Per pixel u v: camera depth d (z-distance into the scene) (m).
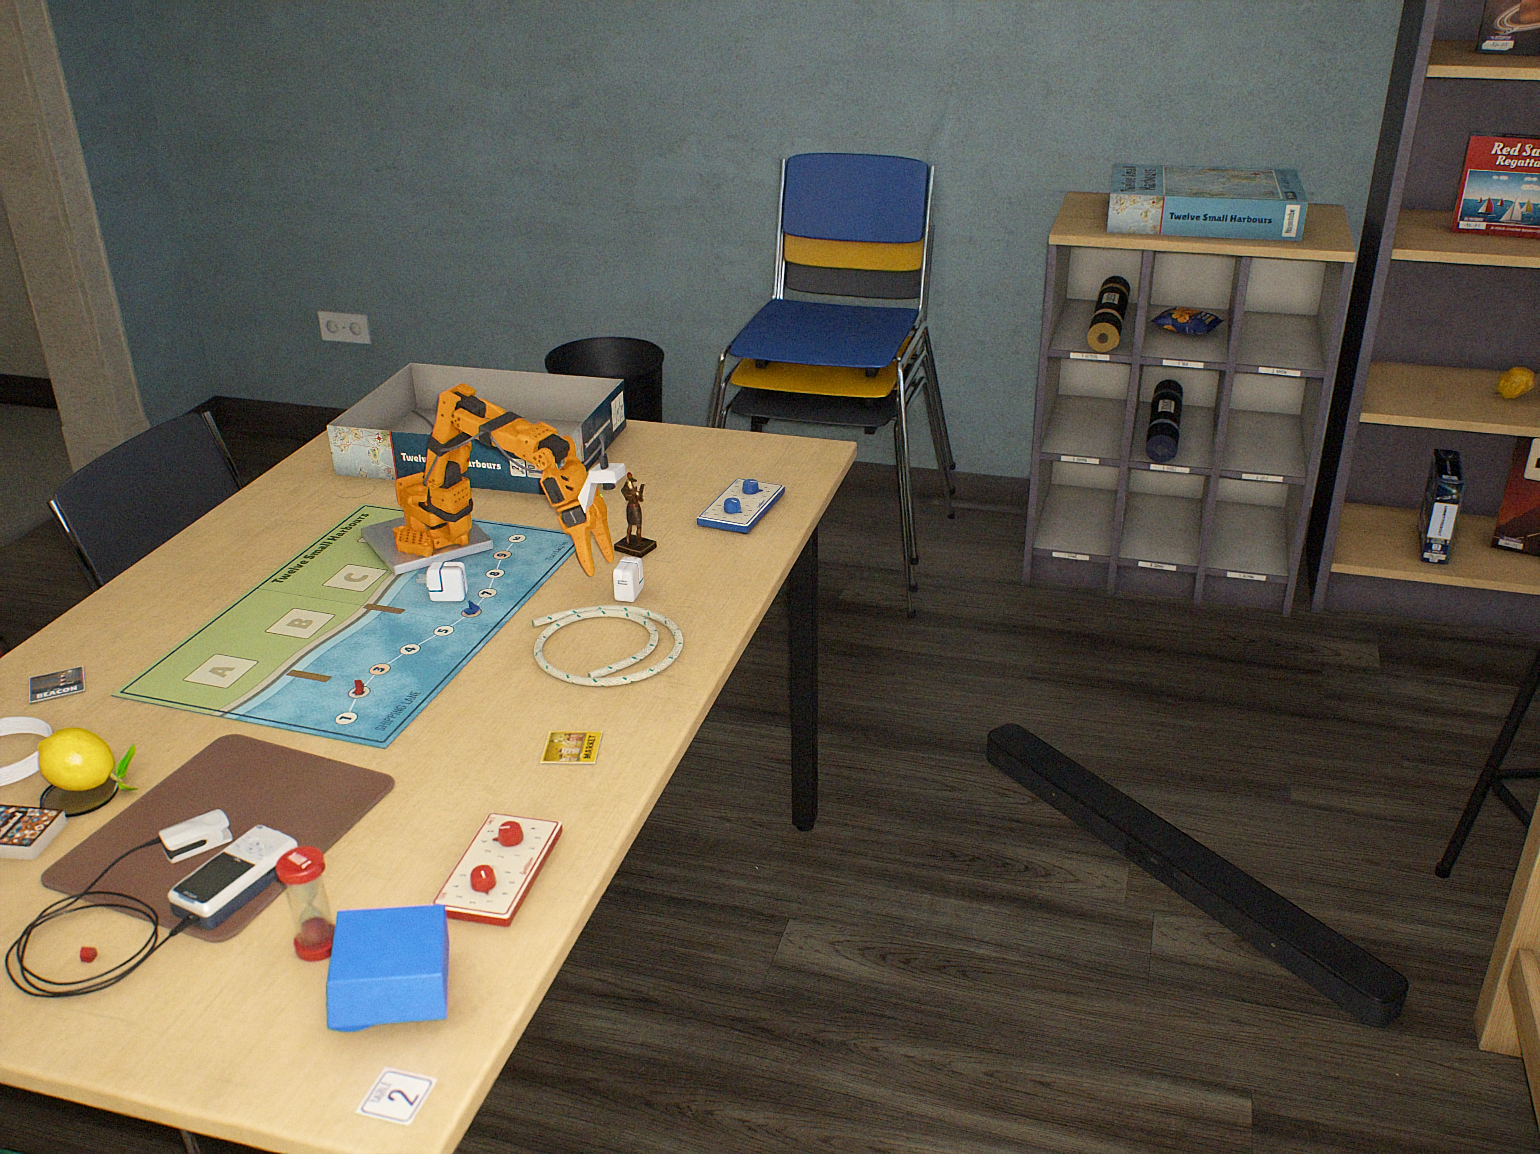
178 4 3.856
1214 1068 2.171
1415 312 3.330
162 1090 1.209
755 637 3.303
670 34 3.527
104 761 1.561
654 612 1.884
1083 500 3.682
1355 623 3.317
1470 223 3.033
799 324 3.416
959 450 3.824
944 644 3.263
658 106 3.619
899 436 3.248
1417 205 3.224
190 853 1.466
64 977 1.327
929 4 3.328
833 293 3.616
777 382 3.295
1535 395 3.198
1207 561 3.381
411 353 4.161
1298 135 3.238
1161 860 2.522
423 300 4.068
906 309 3.495
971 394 3.741
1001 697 3.069
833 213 3.537
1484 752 2.868
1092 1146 2.050
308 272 4.132
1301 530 3.243
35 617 3.435
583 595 1.948
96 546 2.257
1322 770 2.824
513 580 1.984
